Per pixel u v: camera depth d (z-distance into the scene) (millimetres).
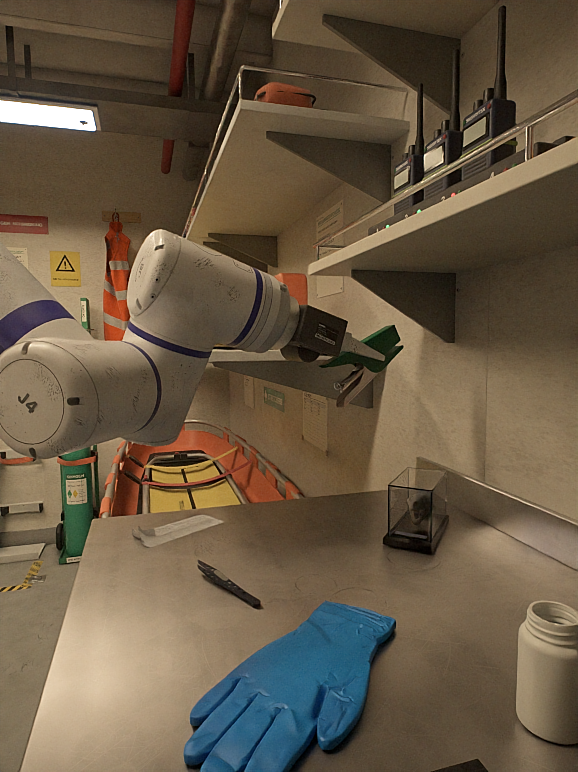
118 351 475
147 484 2065
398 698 402
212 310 545
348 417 1335
